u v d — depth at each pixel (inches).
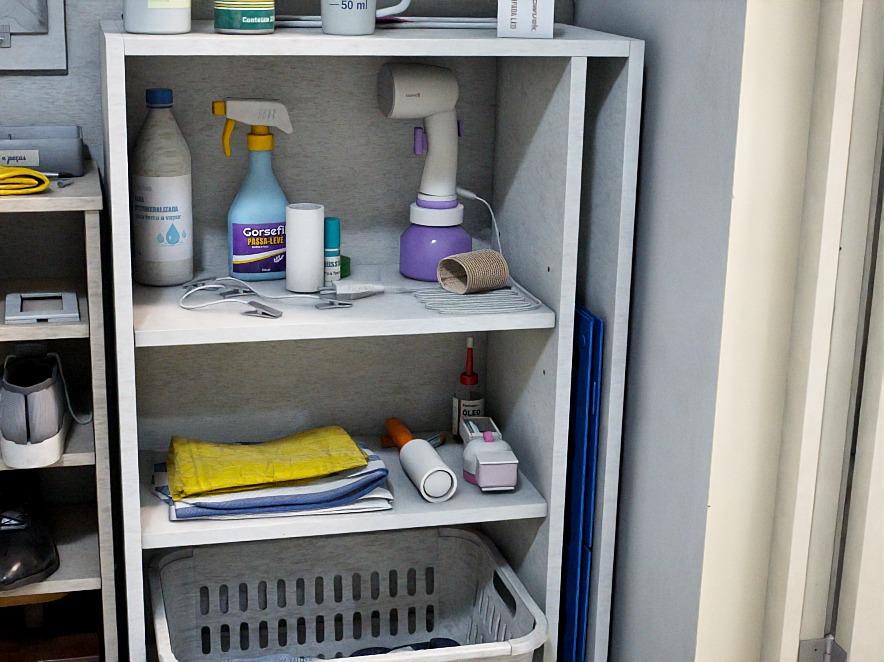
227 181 72.01
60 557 67.32
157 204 67.64
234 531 64.97
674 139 62.60
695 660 62.92
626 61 63.59
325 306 65.74
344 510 66.82
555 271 66.06
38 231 70.27
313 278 68.10
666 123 63.36
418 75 68.42
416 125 73.73
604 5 69.93
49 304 65.22
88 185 62.72
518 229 71.24
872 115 56.55
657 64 64.01
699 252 60.64
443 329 64.94
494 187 74.93
